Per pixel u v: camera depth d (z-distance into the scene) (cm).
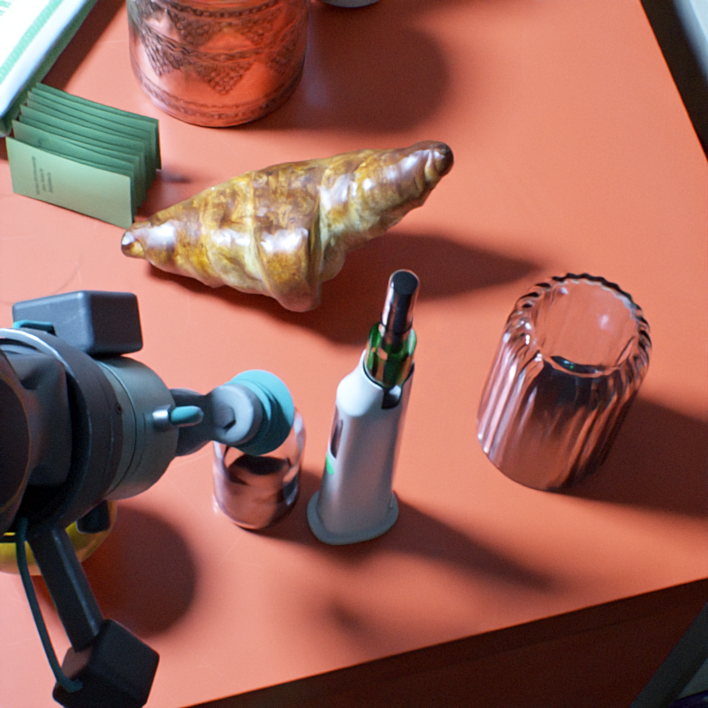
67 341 61.8
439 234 89.9
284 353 86.2
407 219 90.2
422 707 98.0
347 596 81.0
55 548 58.1
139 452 61.7
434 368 86.6
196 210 84.8
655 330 88.5
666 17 111.5
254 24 84.6
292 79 91.4
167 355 85.7
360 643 80.1
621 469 85.0
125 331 63.5
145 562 81.0
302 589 81.0
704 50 106.4
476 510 83.4
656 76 95.4
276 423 69.0
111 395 59.3
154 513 82.0
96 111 86.5
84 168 85.1
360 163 83.2
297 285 82.5
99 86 92.2
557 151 92.8
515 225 90.5
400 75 94.1
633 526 83.7
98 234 88.3
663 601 84.5
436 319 87.8
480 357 87.0
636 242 90.7
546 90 94.4
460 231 90.1
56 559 58.2
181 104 90.2
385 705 95.4
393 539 82.4
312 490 83.2
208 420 67.8
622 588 82.3
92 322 61.7
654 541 83.5
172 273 87.7
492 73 94.6
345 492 77.5
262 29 85.2
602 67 95.4
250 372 69.8
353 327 87.2
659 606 85.1
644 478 84.9
